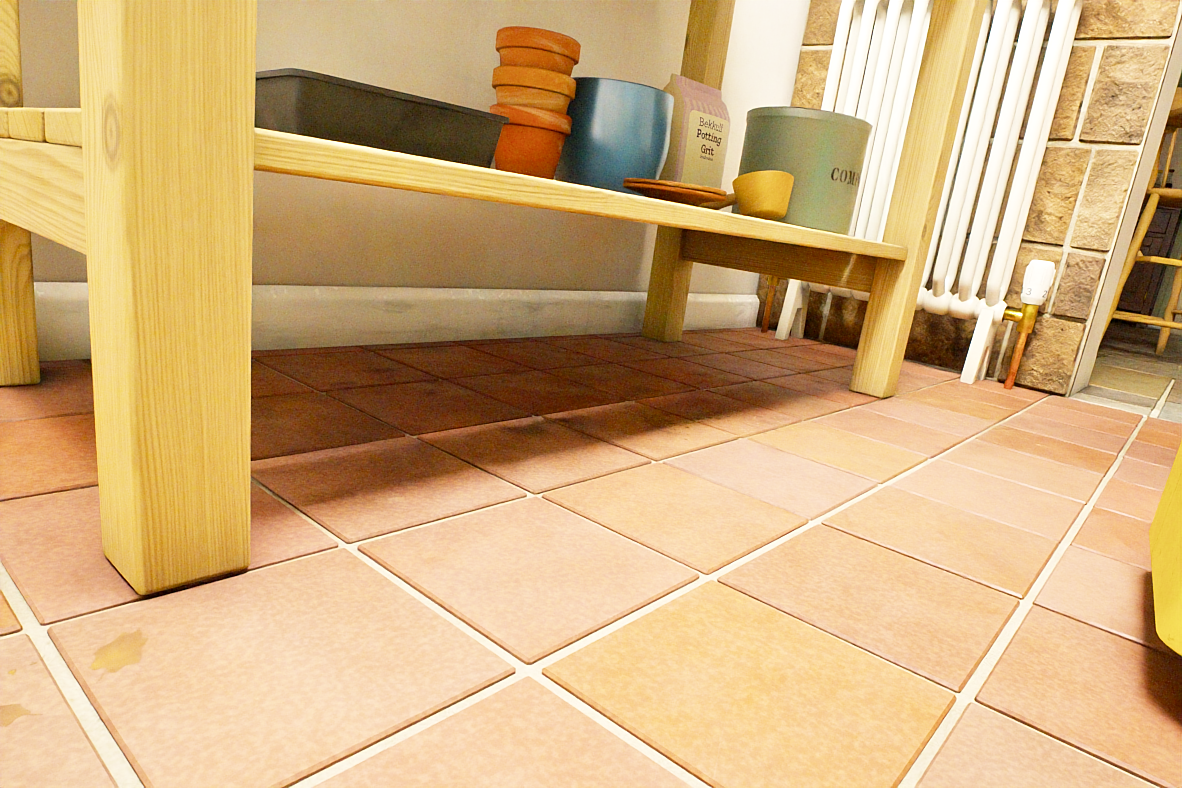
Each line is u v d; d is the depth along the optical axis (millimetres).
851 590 465
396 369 870
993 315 1363
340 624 353
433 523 485
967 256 1364
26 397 599
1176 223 4753
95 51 300
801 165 952
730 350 1369
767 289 1749
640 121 913
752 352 1381
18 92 568
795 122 944
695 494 597
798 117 940
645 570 453
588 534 493
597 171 930
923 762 316
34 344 622
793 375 1199
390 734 289
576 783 274
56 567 364
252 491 485
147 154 300
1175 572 377
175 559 356
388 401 735
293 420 638
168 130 303
